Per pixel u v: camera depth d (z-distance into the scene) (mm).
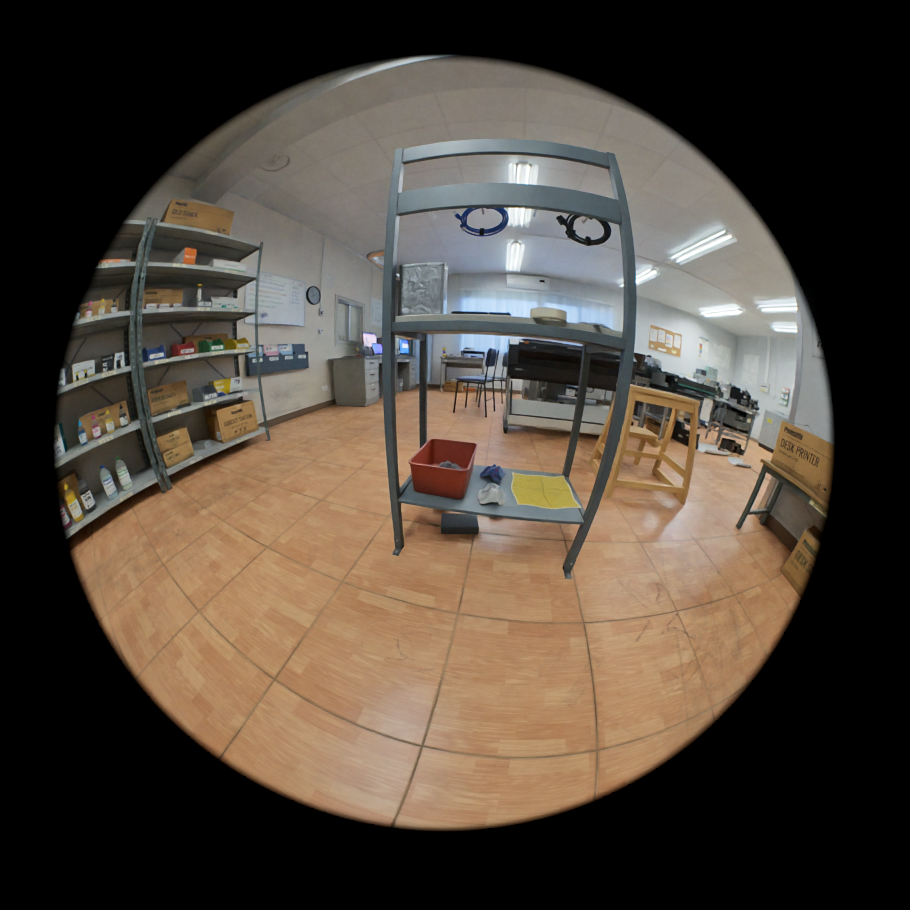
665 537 797
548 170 1134
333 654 430
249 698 229
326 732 223
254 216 1281
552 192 359
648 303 3643
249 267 1546
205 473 1222
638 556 731
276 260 1838
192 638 294
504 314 550
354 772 143
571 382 2192
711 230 803
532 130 682
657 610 476
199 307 970
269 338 2119
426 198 433
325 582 661
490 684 384
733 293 1555
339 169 1145
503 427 2282
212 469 1292
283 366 2361
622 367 488
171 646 223
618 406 517
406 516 1053
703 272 1628
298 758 134
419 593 665
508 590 675
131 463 791
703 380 1893
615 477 1160
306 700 287
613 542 836
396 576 726
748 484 1083
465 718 300
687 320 3417
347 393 3322
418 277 579
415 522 1015
